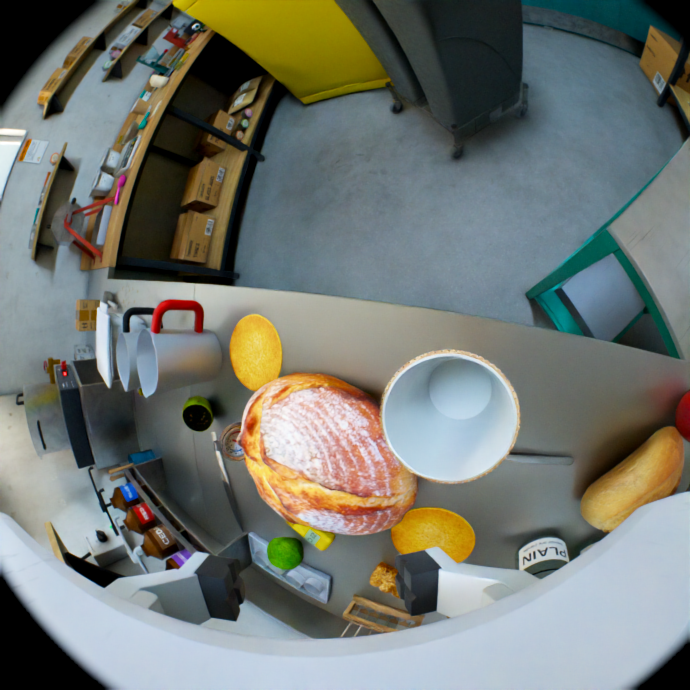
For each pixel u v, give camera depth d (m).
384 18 0.457
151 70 0.762
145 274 1.456
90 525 0.341
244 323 0.401
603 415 0.220
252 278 1.589
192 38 0.715
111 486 0.535
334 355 0.343
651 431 0.190
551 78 0.788
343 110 1.292
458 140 0.943
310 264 1.413
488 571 0.050
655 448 0.153
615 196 0.790
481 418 0.258
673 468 0.126
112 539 0.325
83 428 0.489
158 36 0.568
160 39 0.607
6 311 0.469
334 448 0.247
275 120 1.506
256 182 1.569
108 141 0.818
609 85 0.621
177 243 1.381
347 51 0.873
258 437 0.272
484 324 0.272
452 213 1.115
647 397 0.195
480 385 0.274
